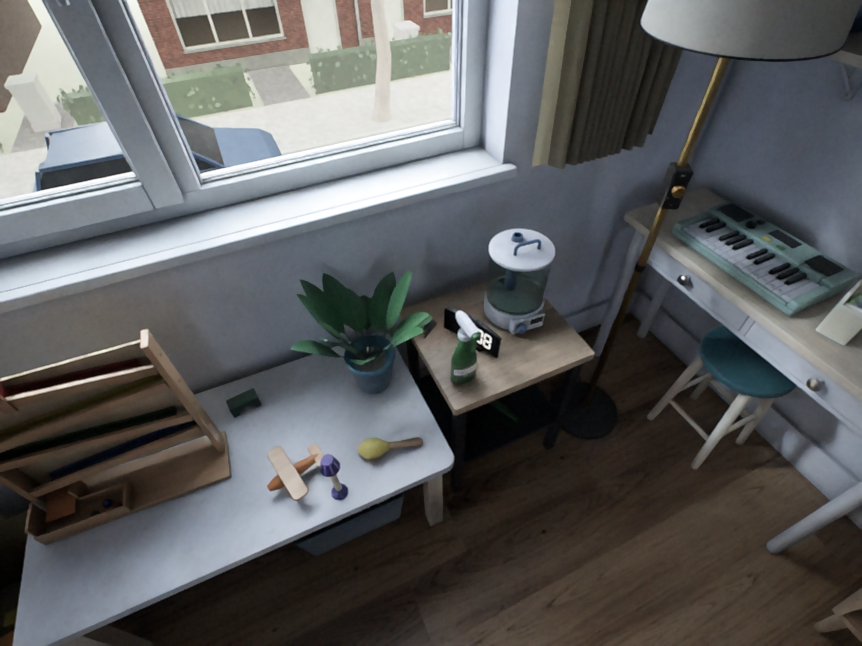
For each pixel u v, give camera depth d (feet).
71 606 3.224
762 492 5.176
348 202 3.836
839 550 4.752
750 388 4.400
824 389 3.727
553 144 3.871
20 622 3.164
